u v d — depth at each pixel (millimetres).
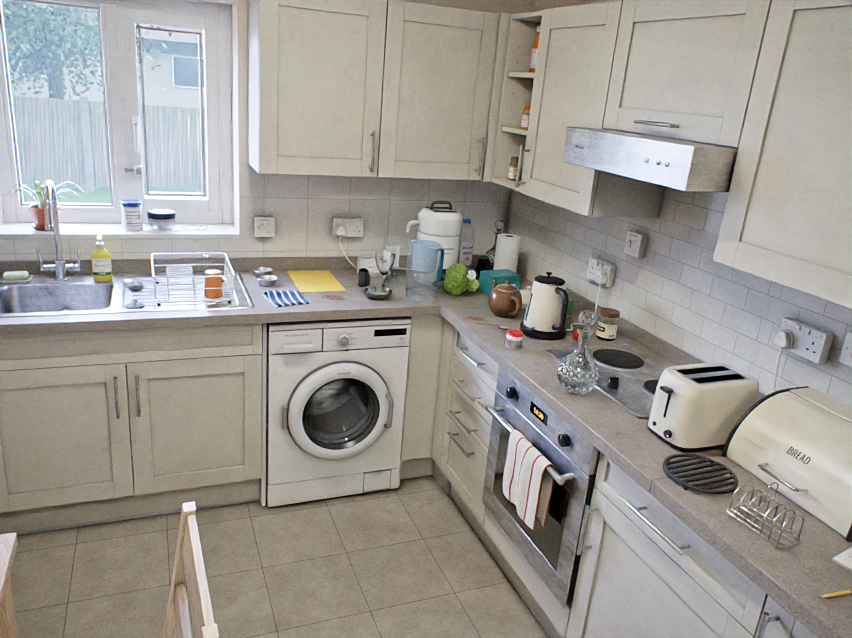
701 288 2334
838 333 1875
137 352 2537
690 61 1924
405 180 3297
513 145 3060
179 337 2580
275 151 2728
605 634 1987
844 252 1523
